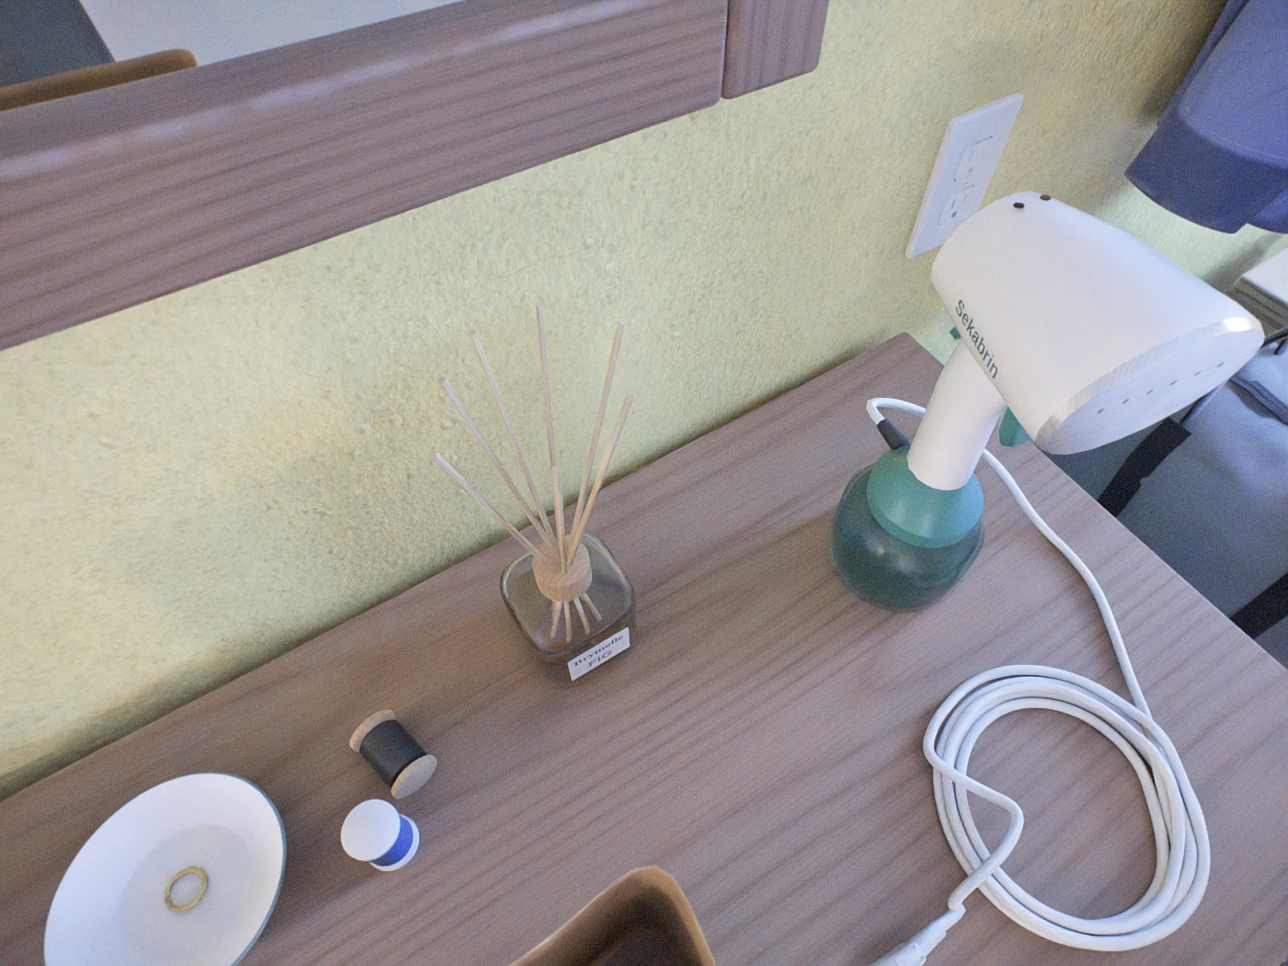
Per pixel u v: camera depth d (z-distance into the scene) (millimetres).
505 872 410
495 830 422
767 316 546
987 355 304
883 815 431
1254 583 718
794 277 530
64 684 412
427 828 421
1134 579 522
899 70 440
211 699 458
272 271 312
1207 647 494
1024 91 528
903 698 470
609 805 431
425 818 424
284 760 440
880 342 679
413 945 390
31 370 287
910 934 398
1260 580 712
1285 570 694
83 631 393
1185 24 588
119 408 317
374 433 410
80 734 448
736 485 557
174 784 409
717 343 535
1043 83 534
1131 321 269
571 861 414
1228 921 406
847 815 431
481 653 480
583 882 408
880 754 451
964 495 435
